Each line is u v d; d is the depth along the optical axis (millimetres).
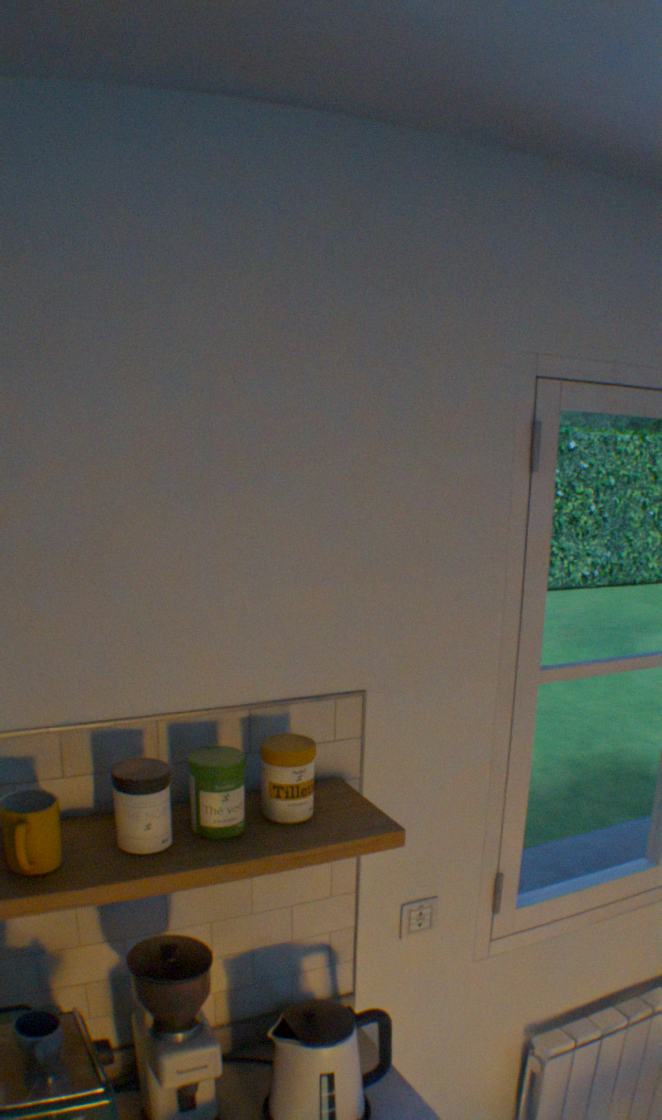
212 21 909
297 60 1047
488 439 1545
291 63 1058
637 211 1585
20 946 1339
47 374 1179
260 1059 1543
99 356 1207
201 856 1244
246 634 1416
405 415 1458
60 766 1310
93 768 1336
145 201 1179
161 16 885
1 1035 1110
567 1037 1912
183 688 1386
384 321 1400
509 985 1902
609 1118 2064
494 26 911
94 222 1154
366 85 1142
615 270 1591
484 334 1492
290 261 1304
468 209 1421
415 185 1366
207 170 1208
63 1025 1151
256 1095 1455
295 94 1185
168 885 1191
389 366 1424
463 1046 1884
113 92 1113
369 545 1483
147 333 1231
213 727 1417
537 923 1893
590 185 1522
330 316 1356
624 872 2014
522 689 1712
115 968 1429
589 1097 1995
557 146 1385
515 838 1797
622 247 1587
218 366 1293
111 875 1172
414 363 1443
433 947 1764
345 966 1659
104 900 1150
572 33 910
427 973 1775
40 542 1230
